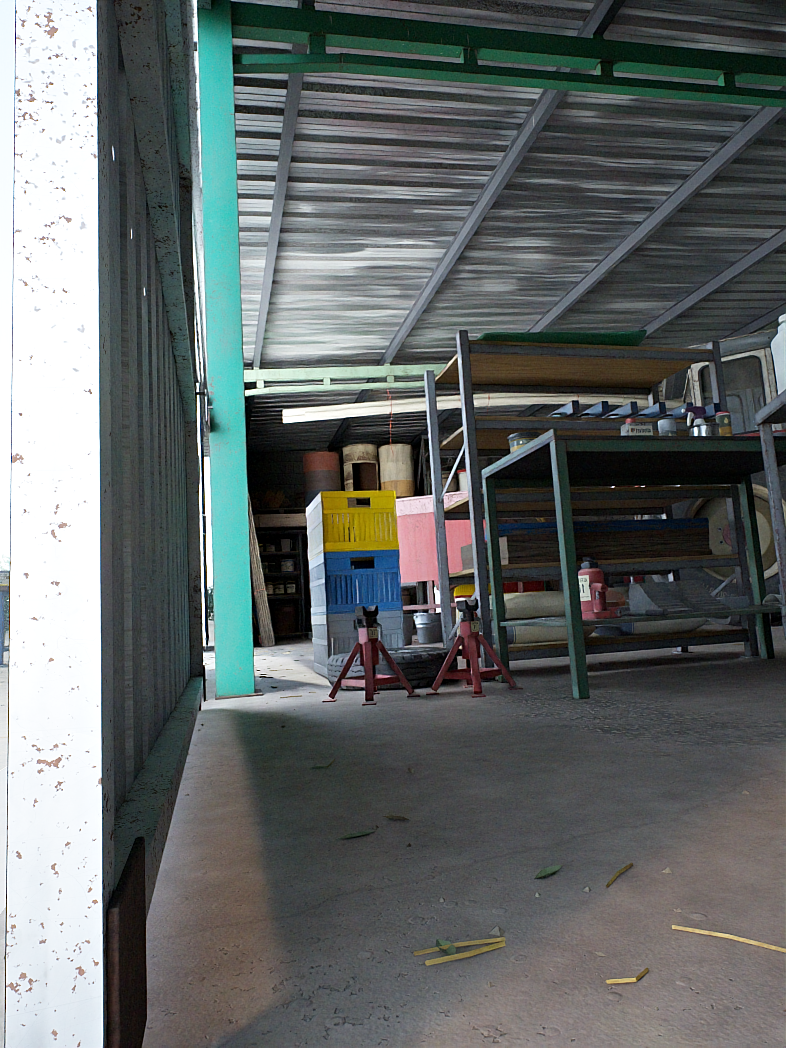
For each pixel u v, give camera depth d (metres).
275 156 4.382
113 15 0.780
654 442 2.168
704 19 3.670
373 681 2.211
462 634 2.339
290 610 10.232
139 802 0.672
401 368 7.971
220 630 2.625
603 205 5.435
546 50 3.416
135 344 0.907
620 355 2.970
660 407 2.906
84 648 0.334
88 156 0.369
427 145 4.432
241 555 2.683
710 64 3.660
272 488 11.906
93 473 0.347
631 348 2.990
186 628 2.075
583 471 2.620
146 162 1.052
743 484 2.913
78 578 0.338
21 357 0.346
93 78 0.375
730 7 3.612
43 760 0.324
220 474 2.708
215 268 2.820
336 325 7.036
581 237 5.852
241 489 2.719
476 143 4.500
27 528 0.336
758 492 5.507
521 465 2.436
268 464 11.946
